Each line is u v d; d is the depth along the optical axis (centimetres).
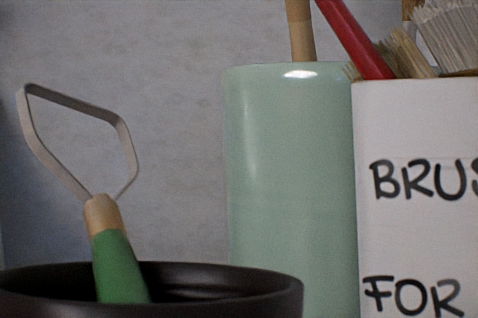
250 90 44.5
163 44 57.9
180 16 58.3
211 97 59.1
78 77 56.1
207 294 29.7
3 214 54.6
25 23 54.9
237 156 45.5
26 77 55.0
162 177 58.1
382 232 34.0
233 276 29.3
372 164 34.0
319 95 42.9
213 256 59.3
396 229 33.6
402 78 36.7
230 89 45.8
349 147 42.9
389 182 33.5
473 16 31.3
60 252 55.9
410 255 33.2
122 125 33.6
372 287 34.2
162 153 58.0
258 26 60.1
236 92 45.4
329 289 43.4
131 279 28.4
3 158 54.6
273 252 44.2
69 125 55.9
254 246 44.9
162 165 58.0
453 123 31.8
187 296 29.9
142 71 57.5
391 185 33.6
